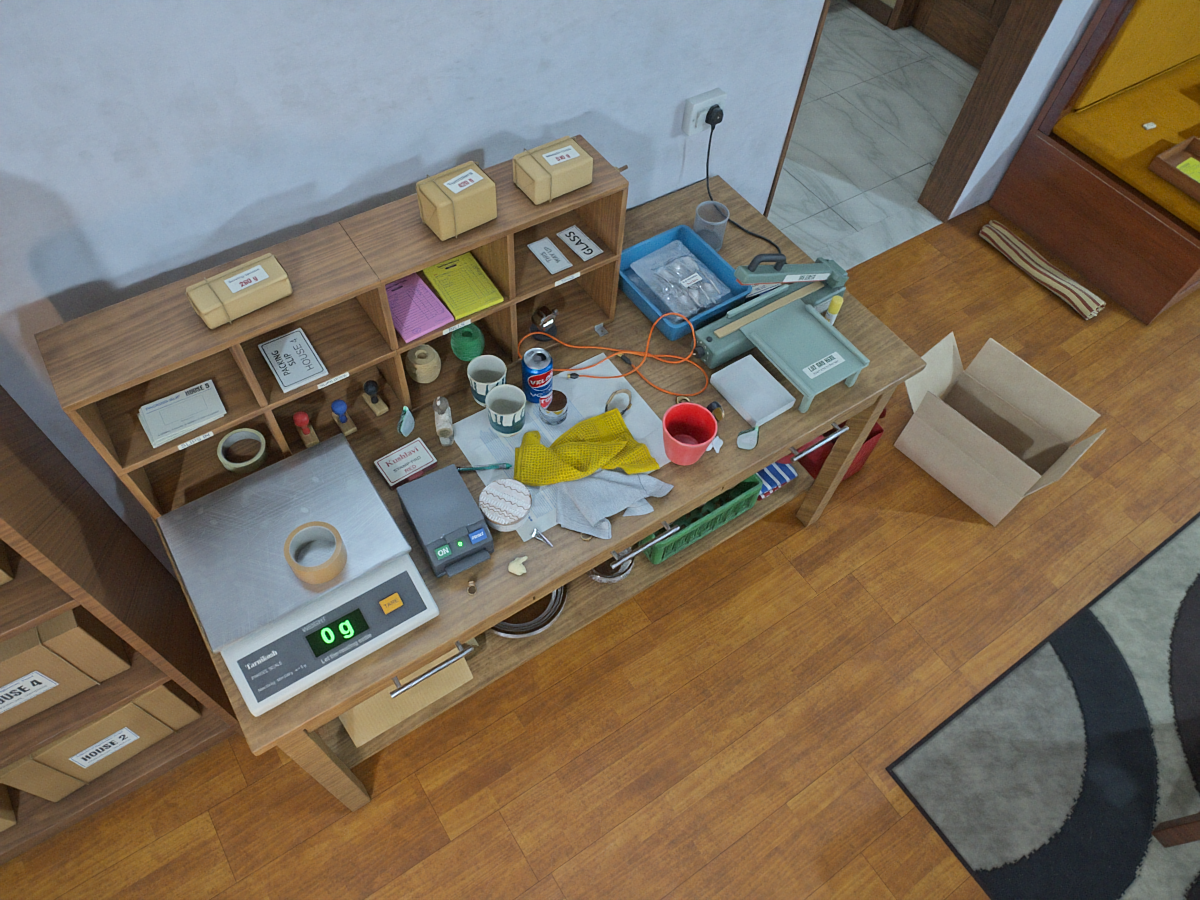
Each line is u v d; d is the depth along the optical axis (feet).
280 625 4.401
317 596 4.432
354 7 4.285
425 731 6.785
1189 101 10.044
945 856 6.452
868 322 6.206
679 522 7.331
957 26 12.773
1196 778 6.859
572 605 6.879
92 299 4.660
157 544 6.556
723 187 7.002
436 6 4.542
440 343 5.807
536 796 6.549
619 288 6.265
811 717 7.018
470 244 4.638
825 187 11.006
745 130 6.938
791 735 6.924
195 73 4.073
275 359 4.822
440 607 4.757
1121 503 8.413
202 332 4.177
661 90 6.023
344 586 4.545
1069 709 7.142
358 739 5.821
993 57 9.118
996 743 6.945
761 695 7.102
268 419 4.758
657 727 6.904
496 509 4.908
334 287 4.398
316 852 6.237
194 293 4.125
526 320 5.971
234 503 4.716
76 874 6.059
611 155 6.235
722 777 6.705
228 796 6.423
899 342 6.109
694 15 5.664
